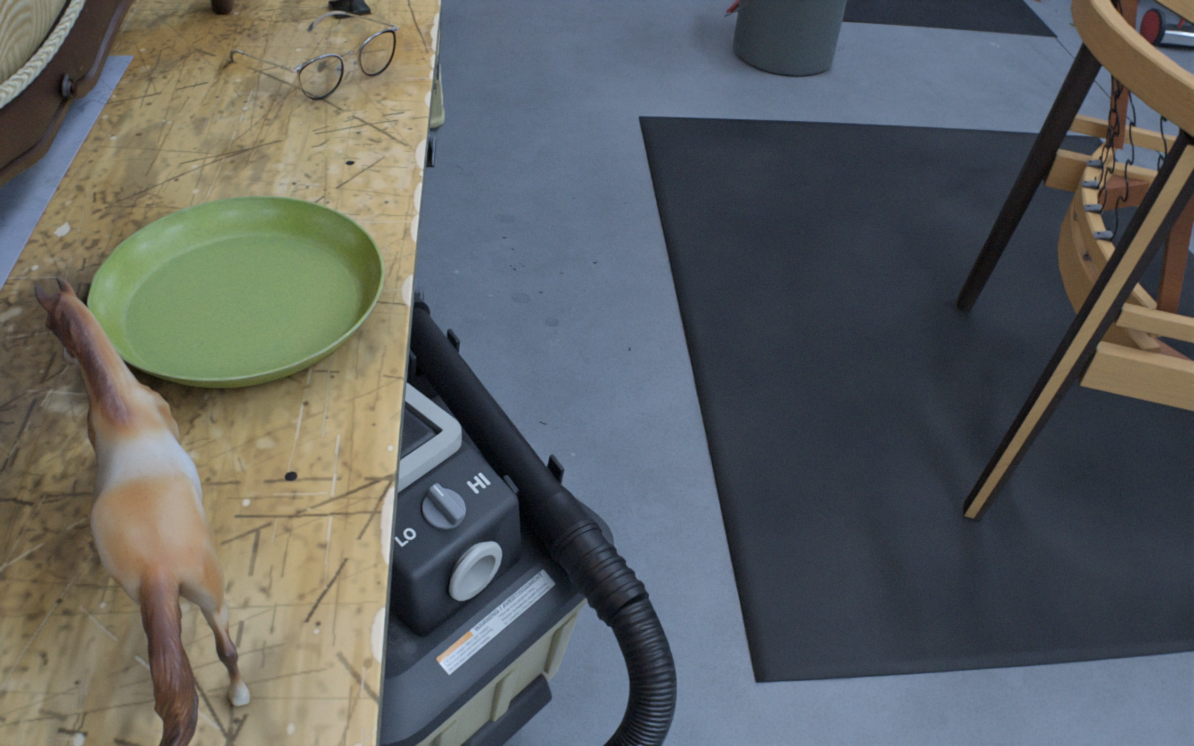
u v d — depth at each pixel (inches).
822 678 52.95
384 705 36.60
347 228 29.83
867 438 66.05
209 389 25.94
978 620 56.04
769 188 87.23
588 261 78.27
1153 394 52.33
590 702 51.34
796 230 82.86
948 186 89.72
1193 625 56.30
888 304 76.53
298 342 27.14
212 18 41.92
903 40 112.70
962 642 54.92
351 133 35.51
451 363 44.72
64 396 25.40
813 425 66.62
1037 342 74.45
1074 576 58.62
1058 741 50.81
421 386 47.15
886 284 78.35
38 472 23.52
